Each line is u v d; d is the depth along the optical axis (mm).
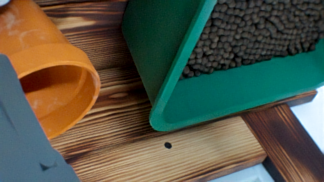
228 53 625
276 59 694
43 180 70
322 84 707
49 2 540
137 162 610
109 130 615
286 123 728
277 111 736
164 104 551
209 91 629
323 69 708
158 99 541
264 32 626
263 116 721
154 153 625
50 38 479
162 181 605
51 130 535
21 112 115
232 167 652
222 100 629
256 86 658
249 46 634
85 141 595
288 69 692
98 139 602
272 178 683
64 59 461
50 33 486
